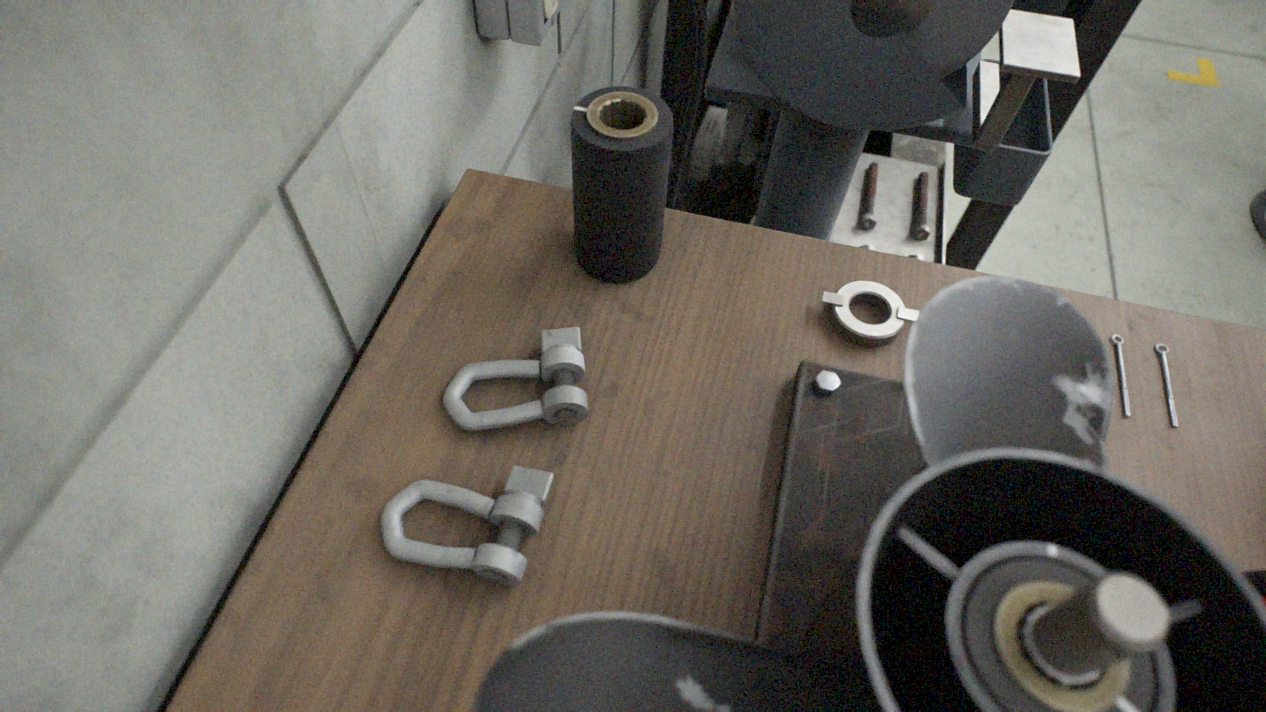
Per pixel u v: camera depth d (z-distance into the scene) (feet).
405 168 1.549
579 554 1.227
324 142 1.246
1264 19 7.497
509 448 1.332
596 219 1.406
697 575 1.213
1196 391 1.437
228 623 1.153
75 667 0.965
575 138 1.299
